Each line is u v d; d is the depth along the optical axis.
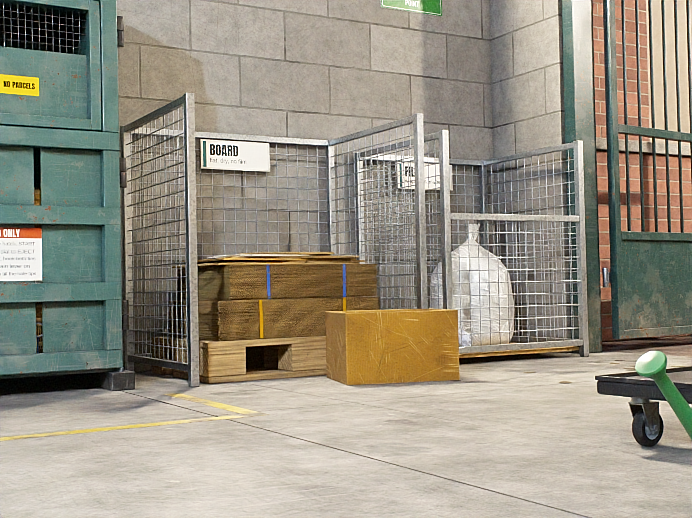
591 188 4.448
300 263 3.635
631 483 1.537
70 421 2.438
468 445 1.932
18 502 1.499
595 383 3.072
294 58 4.336
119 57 3.929
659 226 5.484
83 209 3.146
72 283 3.120
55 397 3.017
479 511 1.367
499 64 4.847
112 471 1.739
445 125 4.749
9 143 3.037
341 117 4.449
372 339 3.206
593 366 3.699
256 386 3.211
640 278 4.550
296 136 4.327
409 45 4.657
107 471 1.740
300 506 1.422
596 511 1.354
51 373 3.125
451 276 3.843
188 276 3.251
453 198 4.757
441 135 3.854
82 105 3.199
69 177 3.165
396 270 4.572
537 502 1.416
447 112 4.758
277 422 2.328
